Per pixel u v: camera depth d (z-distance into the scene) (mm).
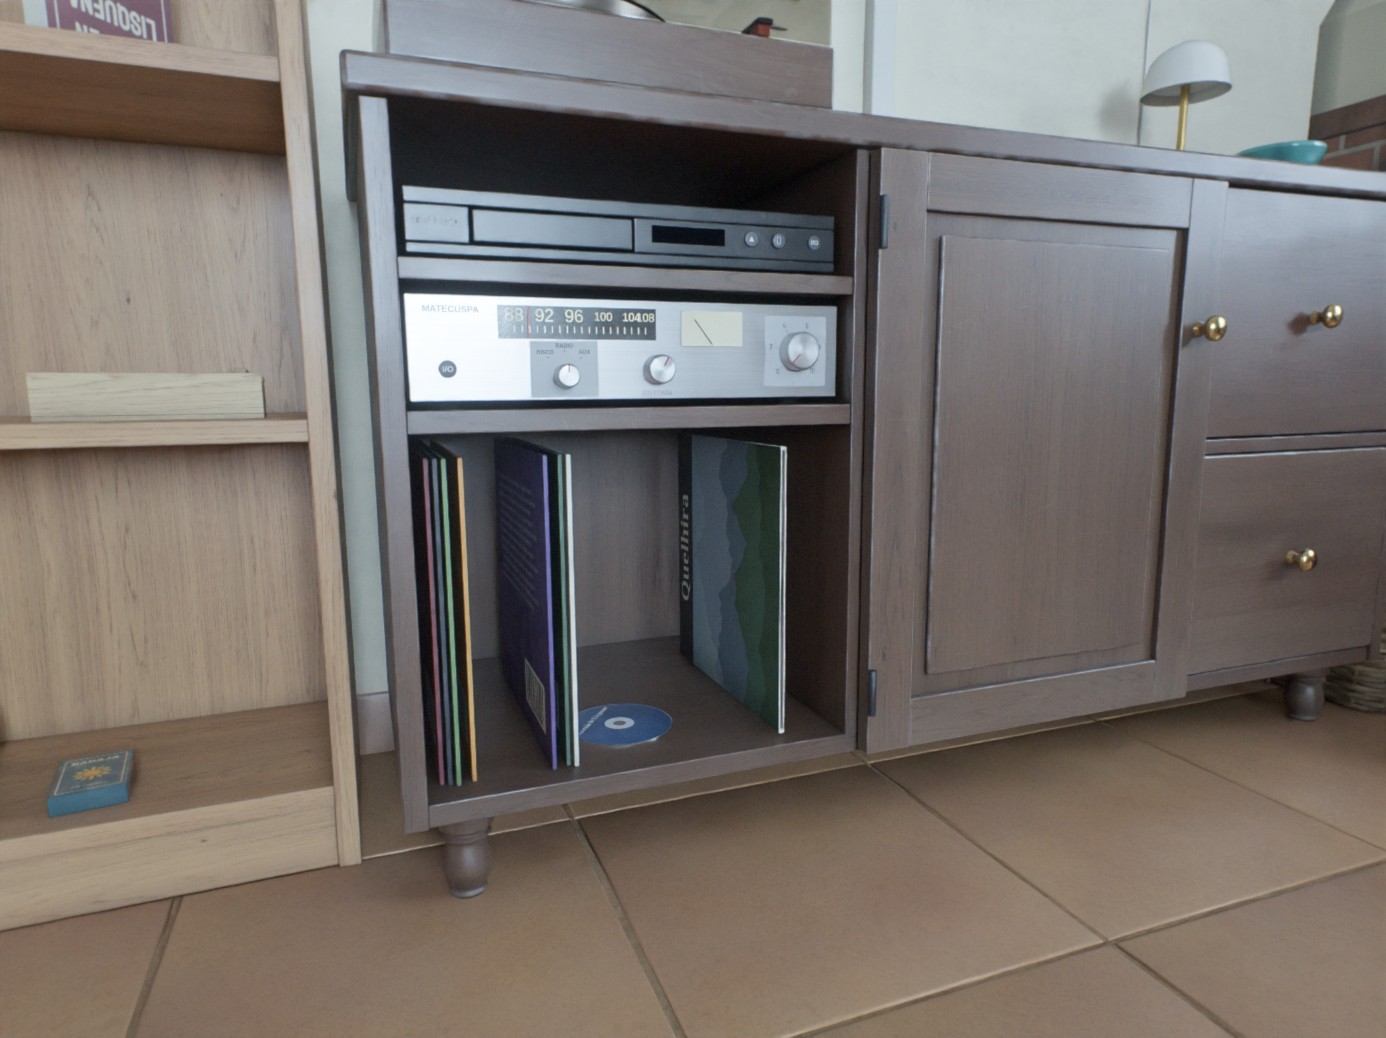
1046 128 1471
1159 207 975
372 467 1157
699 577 1150
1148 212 971
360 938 801
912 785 1095
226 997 727
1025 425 953
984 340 918
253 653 1117
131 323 1021
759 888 873
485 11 753
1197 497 1058
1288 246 1083
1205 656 1131
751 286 838
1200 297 1015
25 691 1034
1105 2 1479
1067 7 1453
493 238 766
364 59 678
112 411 825
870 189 862
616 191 1037
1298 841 960
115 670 1064
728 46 834
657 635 1318
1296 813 1022
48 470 1012
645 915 830
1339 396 1154
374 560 1174
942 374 905
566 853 940
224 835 878
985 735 1248
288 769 946
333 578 874
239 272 1054
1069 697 1028
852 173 867
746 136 813
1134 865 913
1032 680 1004
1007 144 902
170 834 860
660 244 823
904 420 892
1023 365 941
